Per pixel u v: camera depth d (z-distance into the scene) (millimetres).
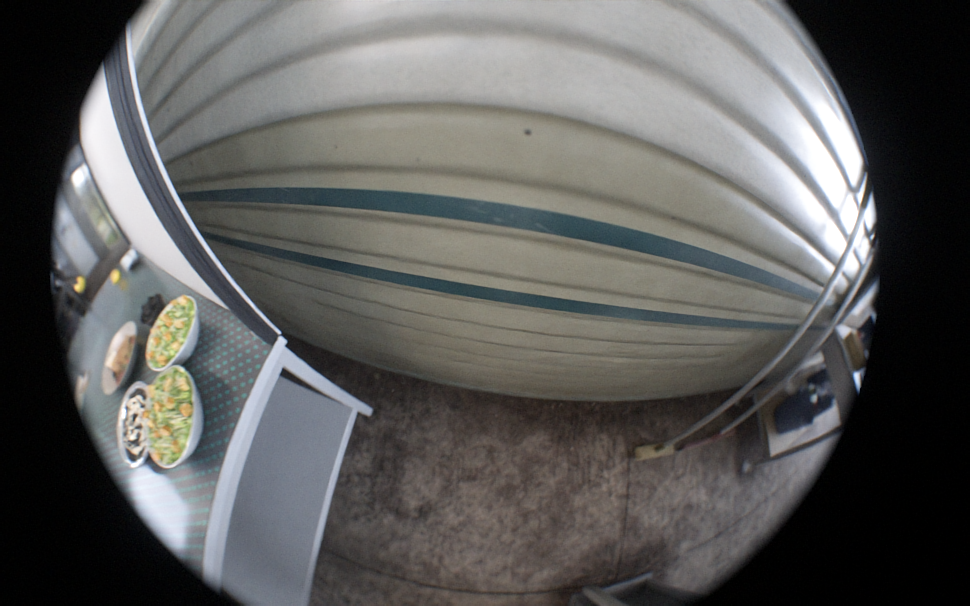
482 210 346
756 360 546
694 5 73
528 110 236
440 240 408
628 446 769
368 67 218
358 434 828
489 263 420
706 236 281
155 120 232
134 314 295
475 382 952
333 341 966
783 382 320
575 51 176
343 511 555
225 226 516
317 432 637
